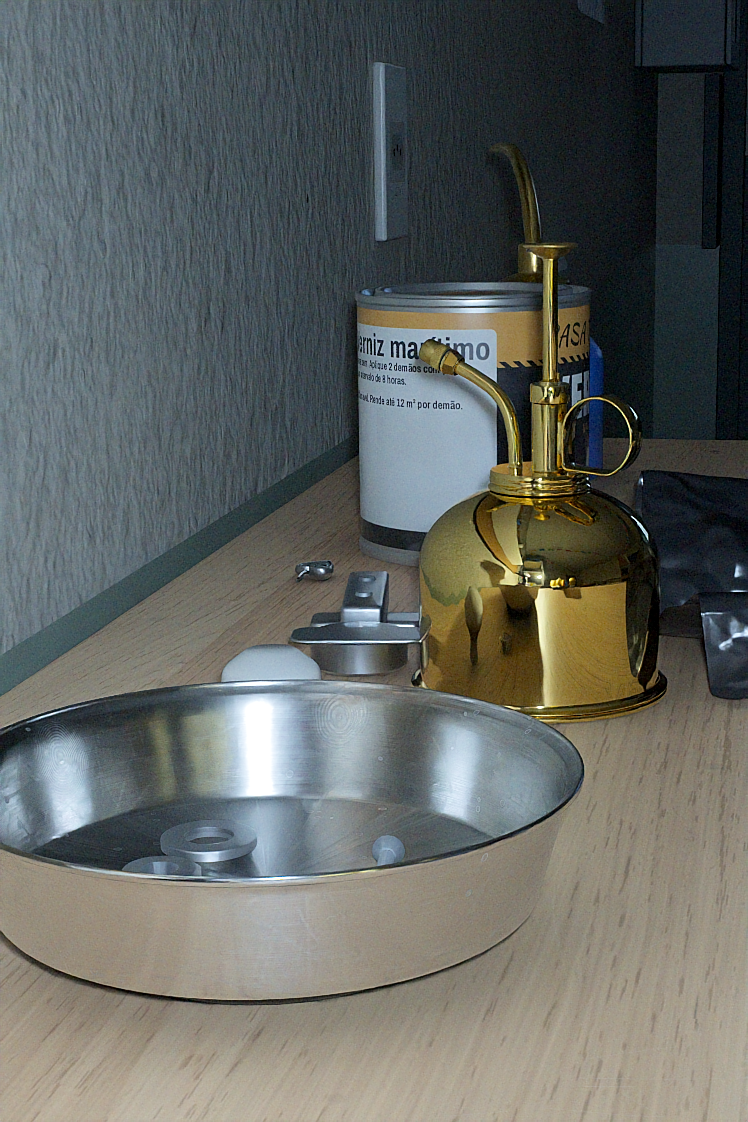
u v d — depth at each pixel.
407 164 1.441
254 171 1.053
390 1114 0.385
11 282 0.741
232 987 0.409
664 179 3.615
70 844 0.502
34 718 0.508
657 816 0.553
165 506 0.925
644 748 0.615
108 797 0.520
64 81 0.786
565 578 0.635
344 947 0.408
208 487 0.990
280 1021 0.427
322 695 0.536
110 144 0.839
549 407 0.656
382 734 0.531
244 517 1.055
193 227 0.954
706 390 3.676
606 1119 0.382
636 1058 0.407
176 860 0.461
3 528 0.740
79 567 0.819
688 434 3.700
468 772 0.514
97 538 0.838
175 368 0.933
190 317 0.953
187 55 0.936
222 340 1.006
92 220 0.821
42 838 0.500
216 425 1.000
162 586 0.925
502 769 0.504
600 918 0.481
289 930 0.403
